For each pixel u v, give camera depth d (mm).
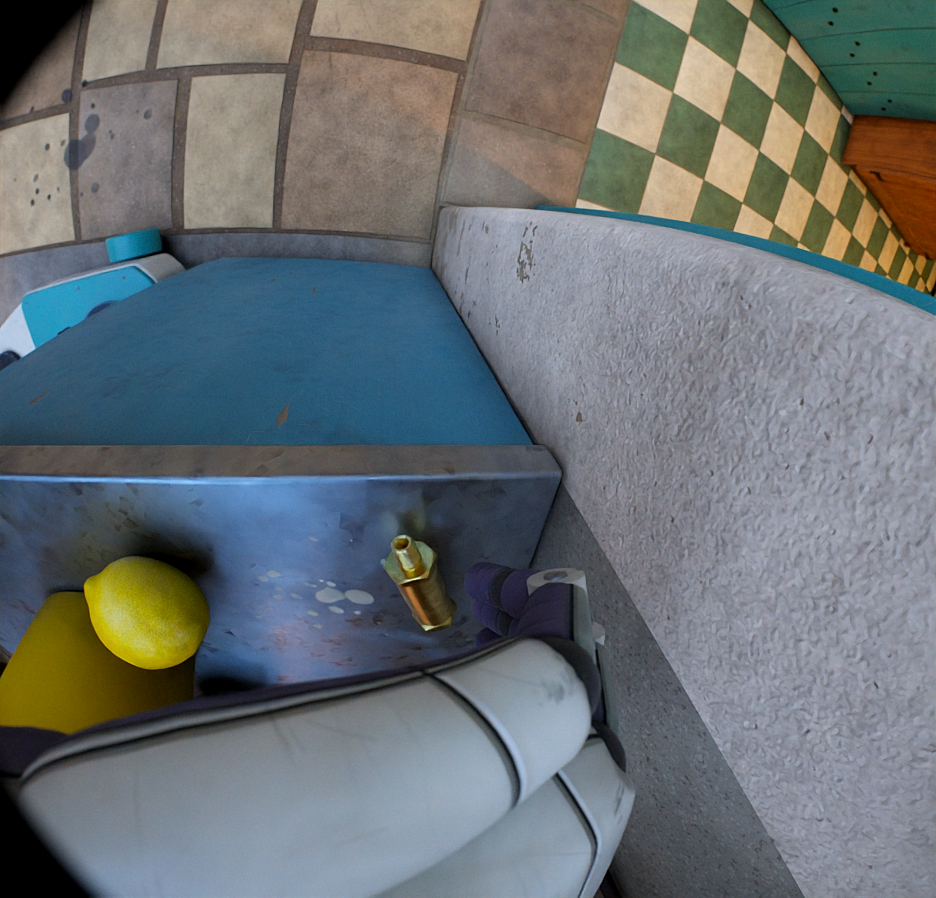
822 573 80
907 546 59
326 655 247
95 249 474
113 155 385
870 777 52
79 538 117
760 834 75
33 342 370
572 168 801
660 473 143
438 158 698
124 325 260
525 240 272
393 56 523
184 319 299
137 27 239
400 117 614
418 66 552
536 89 654
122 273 419
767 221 1050
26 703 63
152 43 284
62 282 363
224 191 562
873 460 69
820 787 64
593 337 187
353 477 165
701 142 829
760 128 829
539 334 249
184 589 137
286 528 166
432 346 360
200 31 321
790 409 91
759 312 98
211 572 164
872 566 67
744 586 103
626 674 156
